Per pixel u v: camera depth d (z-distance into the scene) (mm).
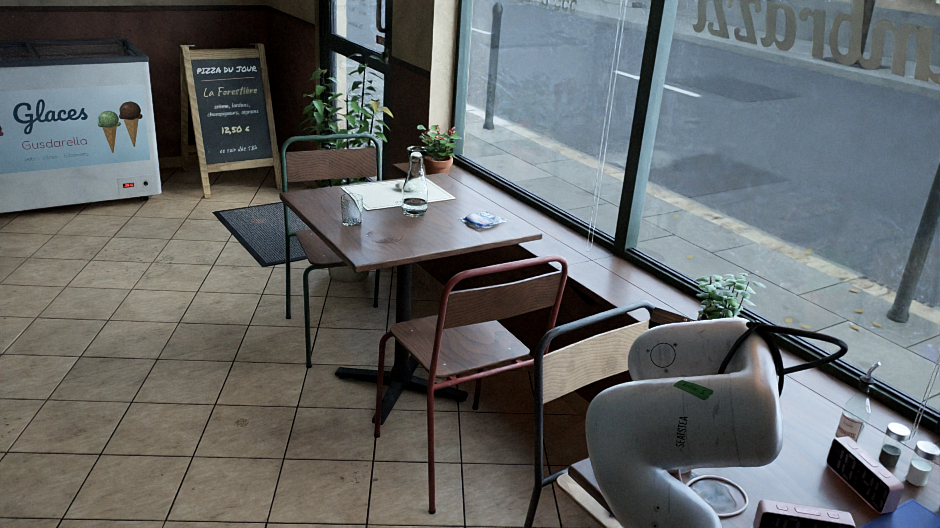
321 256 3109
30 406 2853
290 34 4979
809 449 1681
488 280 3443
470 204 2918
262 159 5005
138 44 4942
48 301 3563
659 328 835
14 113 4141
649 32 2558
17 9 4529
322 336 3440
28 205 4351
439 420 2937
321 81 4750
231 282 3853
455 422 2932
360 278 3950
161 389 3002
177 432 2773
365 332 3495
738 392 692
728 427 685
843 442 1593
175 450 2684
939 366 1822
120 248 4125
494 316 2298
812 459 1650
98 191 4517
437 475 2655
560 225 3105
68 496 2452
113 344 3270
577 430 2937
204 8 5059
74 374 3055
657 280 2694
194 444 2720
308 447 2745
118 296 3649
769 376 718
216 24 5141
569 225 3089
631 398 727
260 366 3191
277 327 3485
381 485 2592
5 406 2844
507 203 3296
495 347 2555
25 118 4177
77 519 2370
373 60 4111
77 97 4269
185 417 2854
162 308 3573
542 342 1879
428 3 3478
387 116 4081
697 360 795
